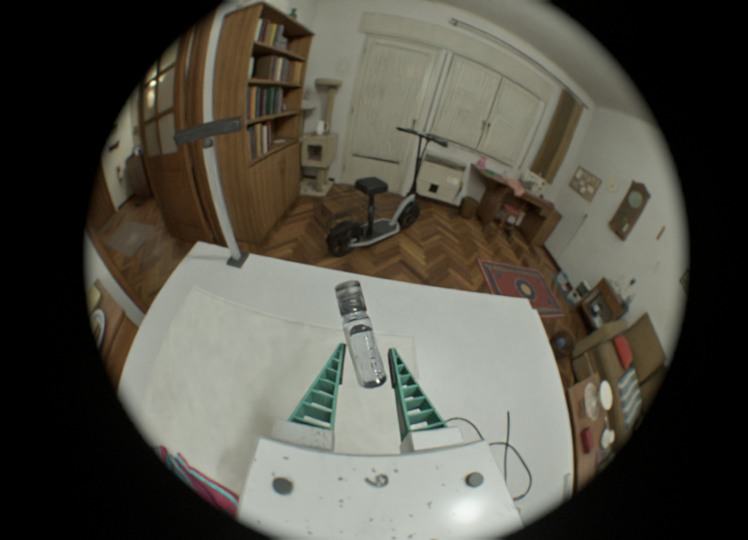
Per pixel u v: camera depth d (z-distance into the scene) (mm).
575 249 2012
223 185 1061
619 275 1207
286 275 506
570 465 152
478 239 2303
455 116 1875
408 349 431
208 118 684
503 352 460
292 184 1776
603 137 1243
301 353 367
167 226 1119
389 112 1931
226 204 1174
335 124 2026
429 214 2464
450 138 2084
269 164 1230
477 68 1394
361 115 1951
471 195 2638
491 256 2094
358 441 259
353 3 857
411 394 99
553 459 192
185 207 977
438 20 1014
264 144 1141
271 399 276
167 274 950
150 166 672
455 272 1746
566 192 2196
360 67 1527
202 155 772
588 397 535
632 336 740
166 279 919
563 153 1815
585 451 267
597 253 1602
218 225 1157
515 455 233
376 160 2381
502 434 283
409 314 506
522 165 2206
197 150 733
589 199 1730
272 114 1076
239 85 612
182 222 1092
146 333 219
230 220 1279
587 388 582
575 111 1312
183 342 270
